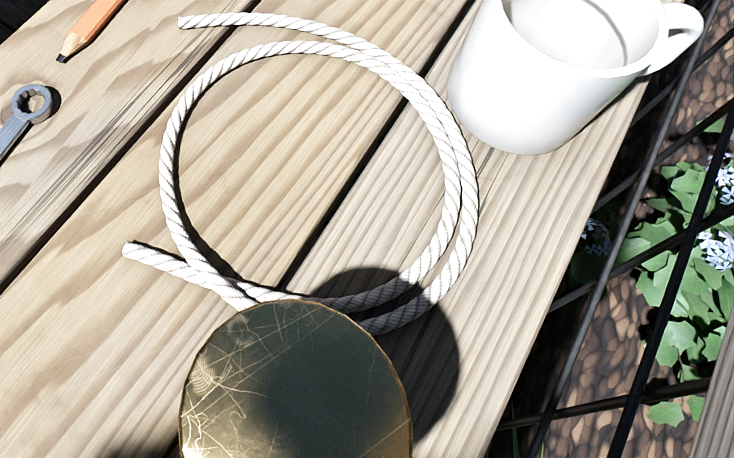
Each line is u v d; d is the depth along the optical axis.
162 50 0.424
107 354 0.323
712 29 2.007
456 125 0.381
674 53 0.351
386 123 0.399
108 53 0.423
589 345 1.510
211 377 0.232
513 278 0.340
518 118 0.344
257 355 0.236
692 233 0.344
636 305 1.557
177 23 0.435
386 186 0.369
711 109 1.852
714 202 1.376
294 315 0.243
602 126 0.388
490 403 0.308
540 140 0.356
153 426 0.306
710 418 0.169
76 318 0.333
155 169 0.378
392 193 0.367
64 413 0.309
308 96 0.403
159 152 0.383
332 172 0.375
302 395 0.228
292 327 0.241
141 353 0.323
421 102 0.389
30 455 0.300
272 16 0.428
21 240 0.356
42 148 0.386
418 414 0.306
